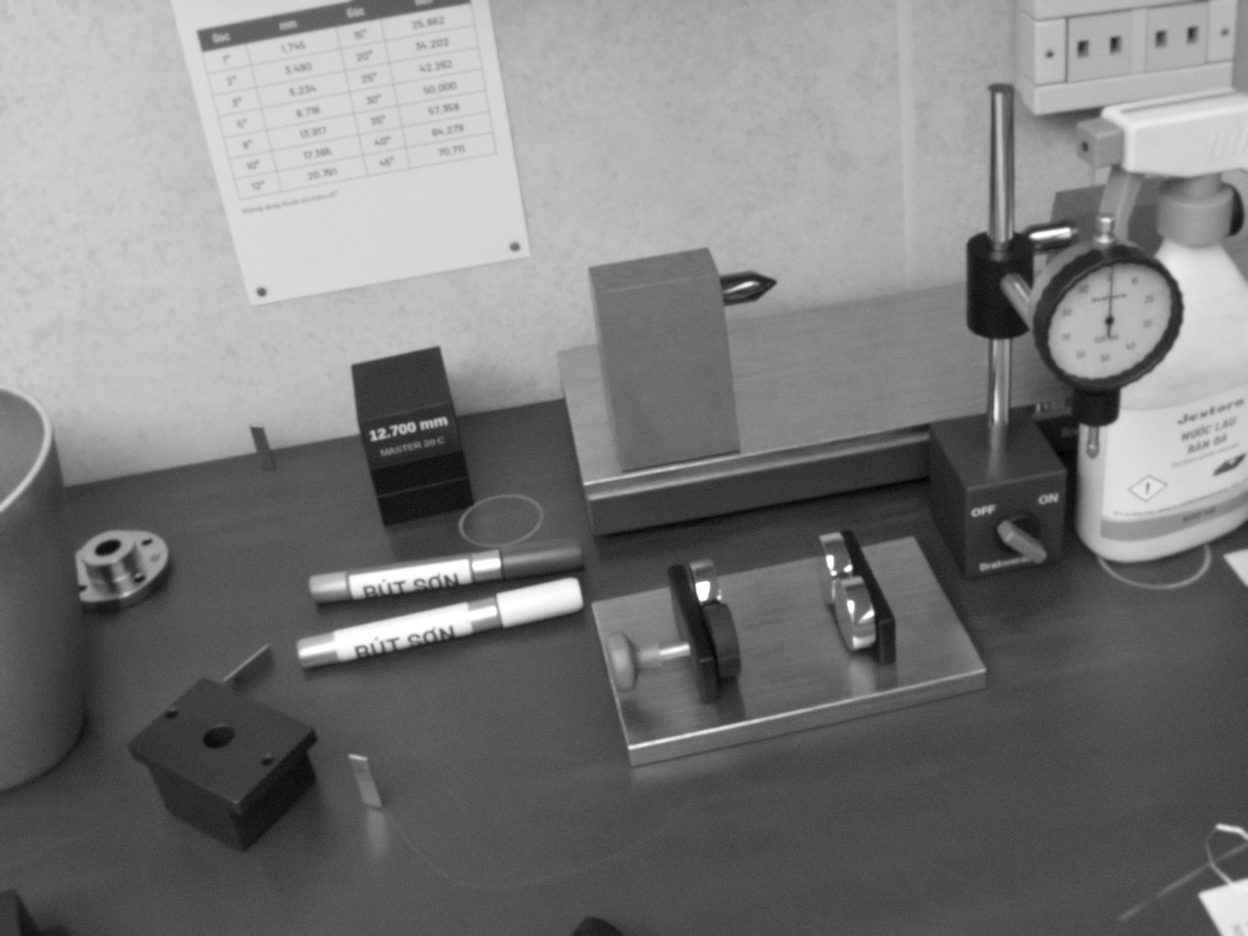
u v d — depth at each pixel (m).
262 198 0.821
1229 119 0.613
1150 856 0.578
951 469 0.717
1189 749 0.621
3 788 0.682
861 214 0.876
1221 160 0.623
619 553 0.778
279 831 0.647
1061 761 0.626
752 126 0.837
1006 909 0.568
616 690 0.679
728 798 0.634
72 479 0.903
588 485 0.764
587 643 0.725
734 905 0.587
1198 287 0.654
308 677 0.728
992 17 0.819
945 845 0.598
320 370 0.885
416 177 0.827
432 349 0.834
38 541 0.620
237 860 0.635
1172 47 0.798
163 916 0.613
